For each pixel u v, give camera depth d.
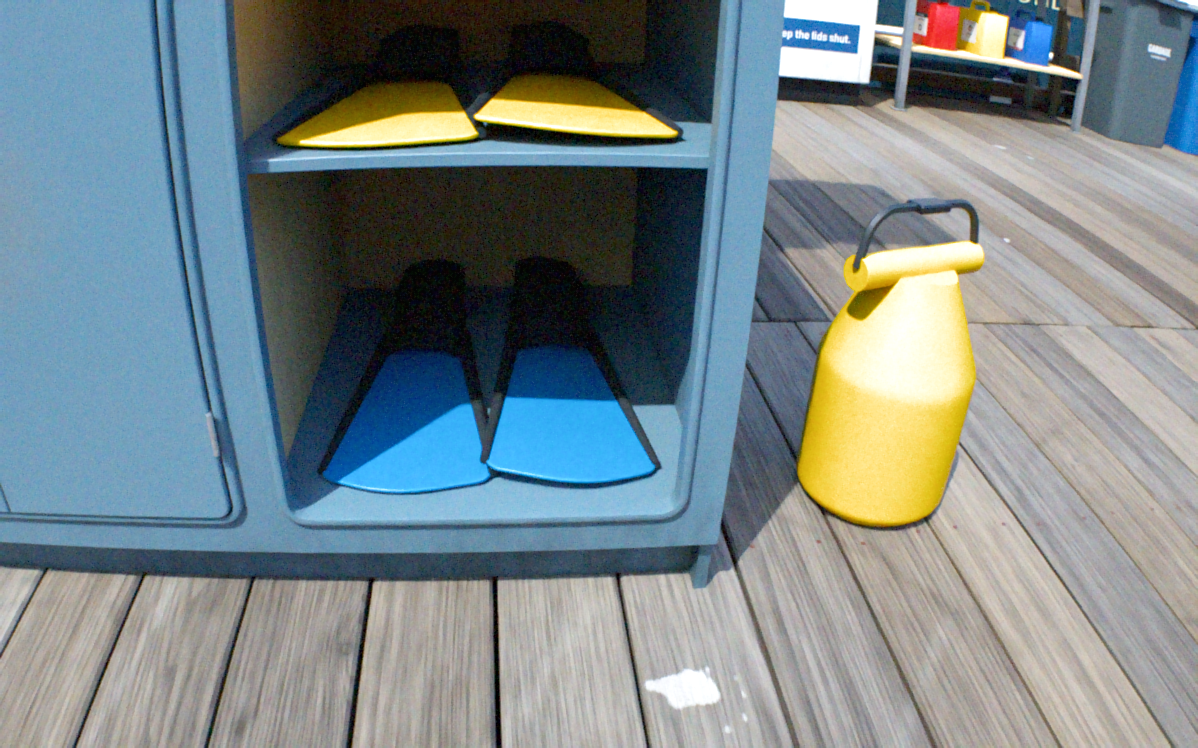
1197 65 3.702
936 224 2.220
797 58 3.618
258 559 0.939
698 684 0.836
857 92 3.750
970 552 1.016
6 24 0.568
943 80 4.328
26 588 0.891
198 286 0.712
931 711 0.794
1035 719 0.771
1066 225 2.338
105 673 0.797
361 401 1.031
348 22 1.149
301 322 1.020
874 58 4.607
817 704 0.809
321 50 1.083
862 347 0.972
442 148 0.715
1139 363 1.517
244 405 0.781
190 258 0.697
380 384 1.074
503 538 0.883
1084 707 0.778
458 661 0.857
